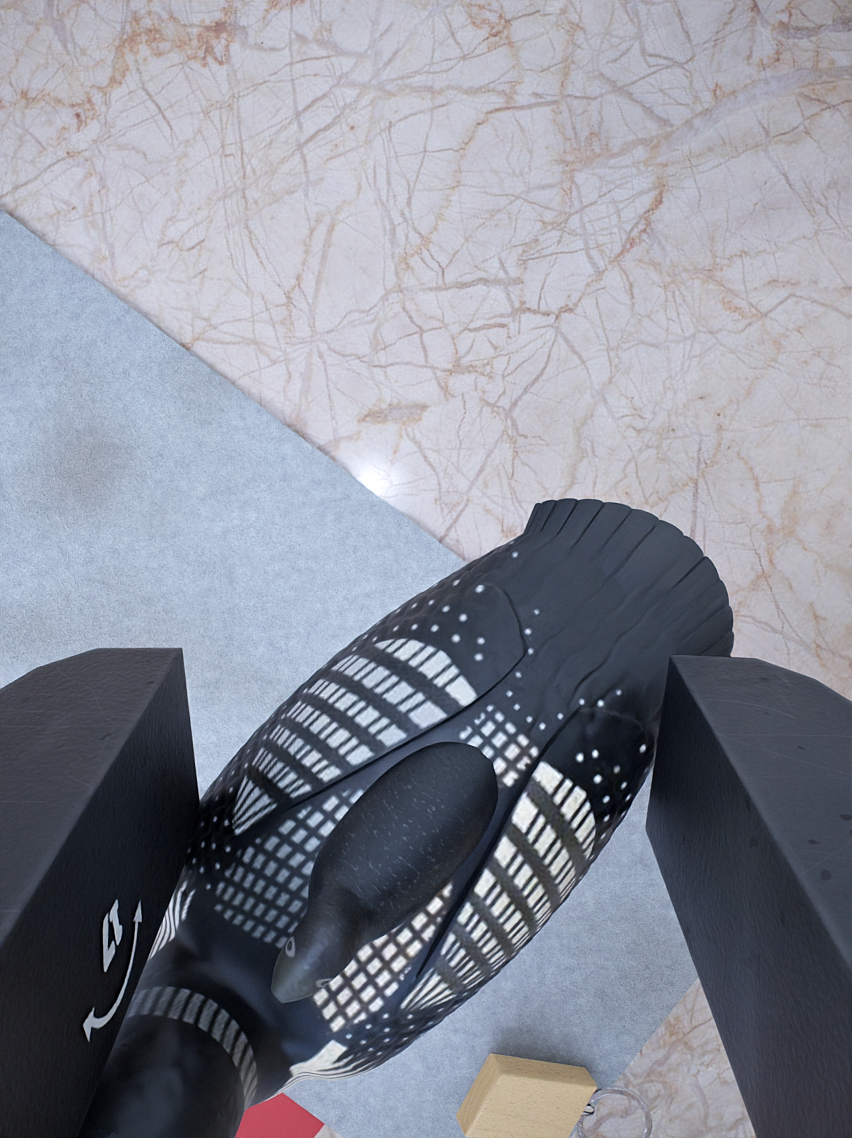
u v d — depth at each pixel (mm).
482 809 89
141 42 320
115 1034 76
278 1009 90
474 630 96
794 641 325
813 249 321
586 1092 313
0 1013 55
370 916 80
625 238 321
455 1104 327
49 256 319
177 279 323
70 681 88
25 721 81
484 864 90
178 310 323
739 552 324
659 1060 330
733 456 323
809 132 320
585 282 322
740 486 323
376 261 322
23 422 321
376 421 324
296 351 323
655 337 322
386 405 323
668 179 320
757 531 324
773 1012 65
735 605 325
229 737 324
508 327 322
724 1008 76
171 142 321
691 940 85
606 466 324
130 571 322
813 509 324
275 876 91
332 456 324
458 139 320
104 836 73
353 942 75
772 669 92
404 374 323
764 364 322
